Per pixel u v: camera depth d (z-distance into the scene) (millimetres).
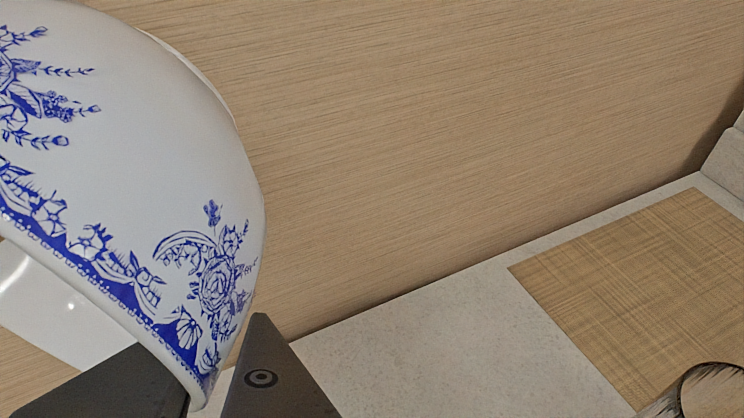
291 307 361
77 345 187
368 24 245
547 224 467
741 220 455
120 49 115
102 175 99
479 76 303
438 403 326
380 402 324
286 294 349
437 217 376
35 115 95
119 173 102
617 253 420
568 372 345
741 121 465
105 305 96
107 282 95
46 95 98
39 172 92
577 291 391
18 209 88
